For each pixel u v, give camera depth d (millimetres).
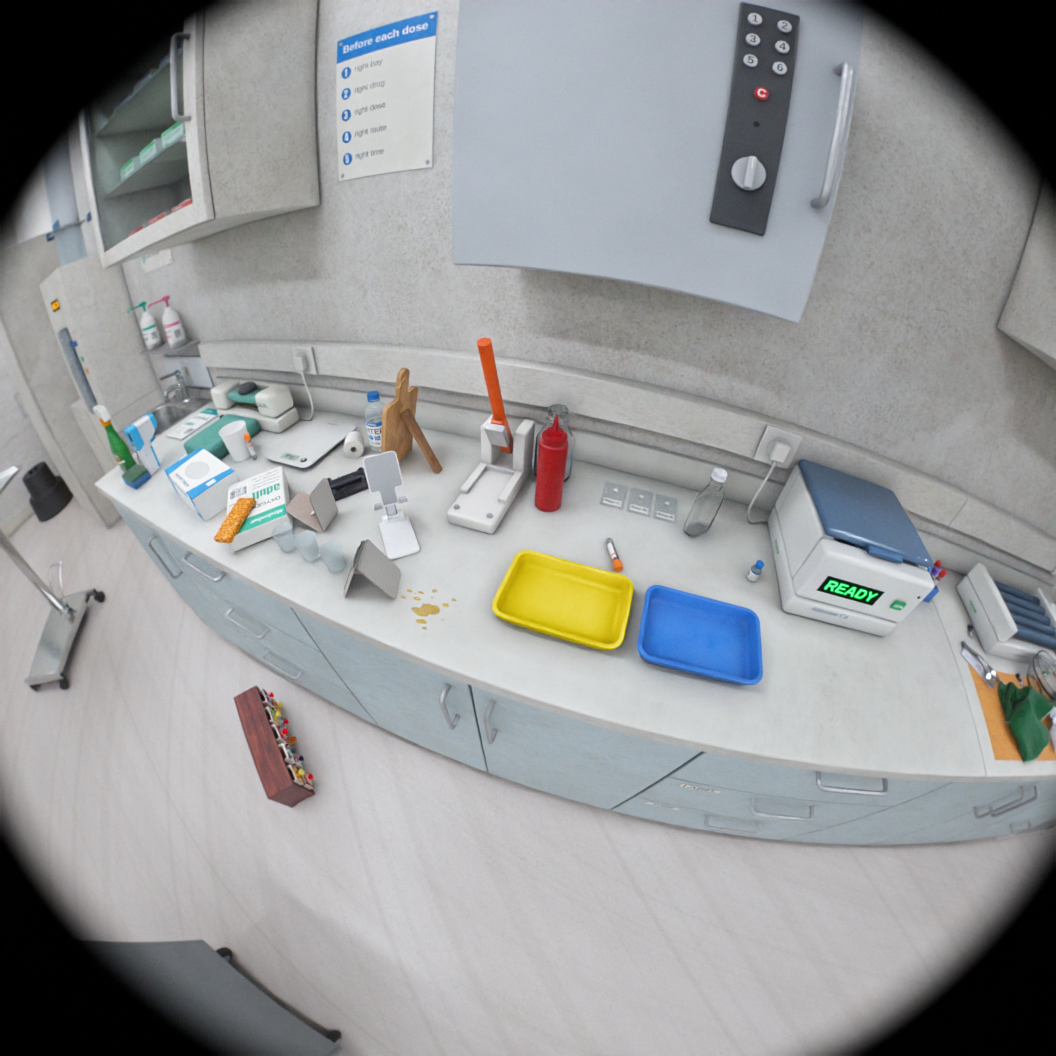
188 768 990
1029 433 475
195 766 1004
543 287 722
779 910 801
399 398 766
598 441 903
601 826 1064
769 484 822
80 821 663
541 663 559
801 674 549
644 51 244
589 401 813
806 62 191
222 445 881
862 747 445
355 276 805
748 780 584
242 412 1001
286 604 625
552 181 388
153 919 546
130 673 1189
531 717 626
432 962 711
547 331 784
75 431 1421
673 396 748
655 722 496
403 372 730
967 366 487
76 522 1810
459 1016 589
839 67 172
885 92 255
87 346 916
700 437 782
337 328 918
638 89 281
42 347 1042
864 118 308
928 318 478
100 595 1391
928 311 471
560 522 788
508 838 1025
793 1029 464
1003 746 385
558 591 656
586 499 848
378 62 437
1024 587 658
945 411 563
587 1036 554
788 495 735
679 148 319
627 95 290
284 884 801
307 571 648
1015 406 467
